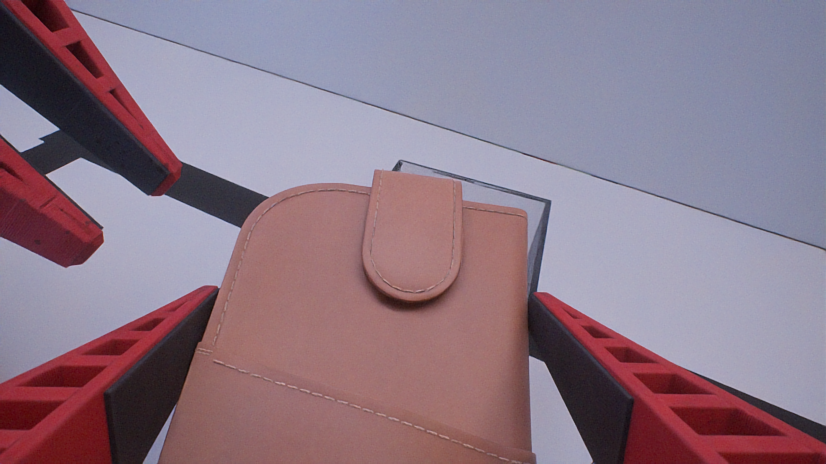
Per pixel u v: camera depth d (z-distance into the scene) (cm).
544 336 12.6
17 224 9.1
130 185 33.5
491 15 38.1
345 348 12.6
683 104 35.6
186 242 29.9
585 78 37.6
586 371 10.0
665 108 36.3
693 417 8.0
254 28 48.1
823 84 31.7
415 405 12.0
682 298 30.8
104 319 24.9
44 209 8.9
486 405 12.2
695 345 27.9
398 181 15.0
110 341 9.8
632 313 29.3
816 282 33.5
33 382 8.2
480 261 14.2
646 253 33.9
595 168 40.8
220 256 29.3
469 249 14.5
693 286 31.8
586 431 9.9
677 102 35.7
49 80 10.7
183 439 10.4
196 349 11.5
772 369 27.2
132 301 26.0
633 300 30.2
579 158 41.0
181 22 51.6
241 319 12.4
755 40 32.0
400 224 14.0
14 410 7.6
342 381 12.2
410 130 43.8
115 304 25.7
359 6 42.3
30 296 25.5
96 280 26.8
